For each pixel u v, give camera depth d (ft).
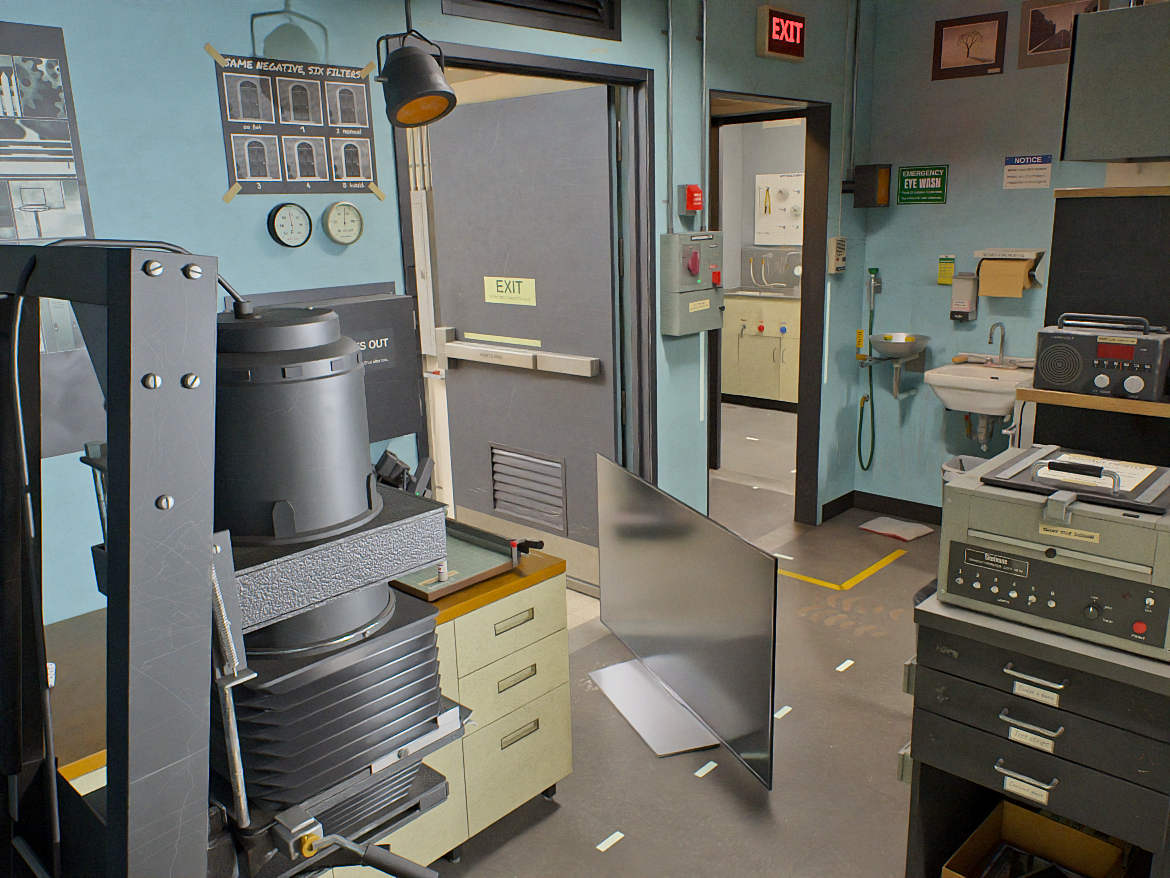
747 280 26.758
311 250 8.312
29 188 6.630
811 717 10.114
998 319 14.526
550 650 8.210
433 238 14.388
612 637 12.099
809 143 14.621
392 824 2.483
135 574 1.604
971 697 6.052
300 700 2.152
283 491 2.136
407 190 8.916
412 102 6.974
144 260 1.536
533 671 8.130
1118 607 5.393
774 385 24.539
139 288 1.537
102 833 2.129
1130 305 6.724
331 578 2.173
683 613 9.942
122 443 1.585
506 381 13.686
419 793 2.541
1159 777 5.363
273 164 7.924
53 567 7.139
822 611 12.694
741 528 15.980
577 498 13.164
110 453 1.623
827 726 9.933
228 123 7.593
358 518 2.267
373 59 8.472
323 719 2.217
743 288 26.703
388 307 8.483
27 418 2.264
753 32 12.579
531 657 8.043
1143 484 5.684
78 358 7.037
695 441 13.036
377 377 8.512
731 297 24.896
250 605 2.032
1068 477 5.854
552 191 12.297
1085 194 6.756
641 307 11.905
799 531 15.728
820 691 10.641
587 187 11.873
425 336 14.845
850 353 15.966
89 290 1.647
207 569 1.698
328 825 2.328
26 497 1.890
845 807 8.608
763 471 19.286
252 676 2.007
